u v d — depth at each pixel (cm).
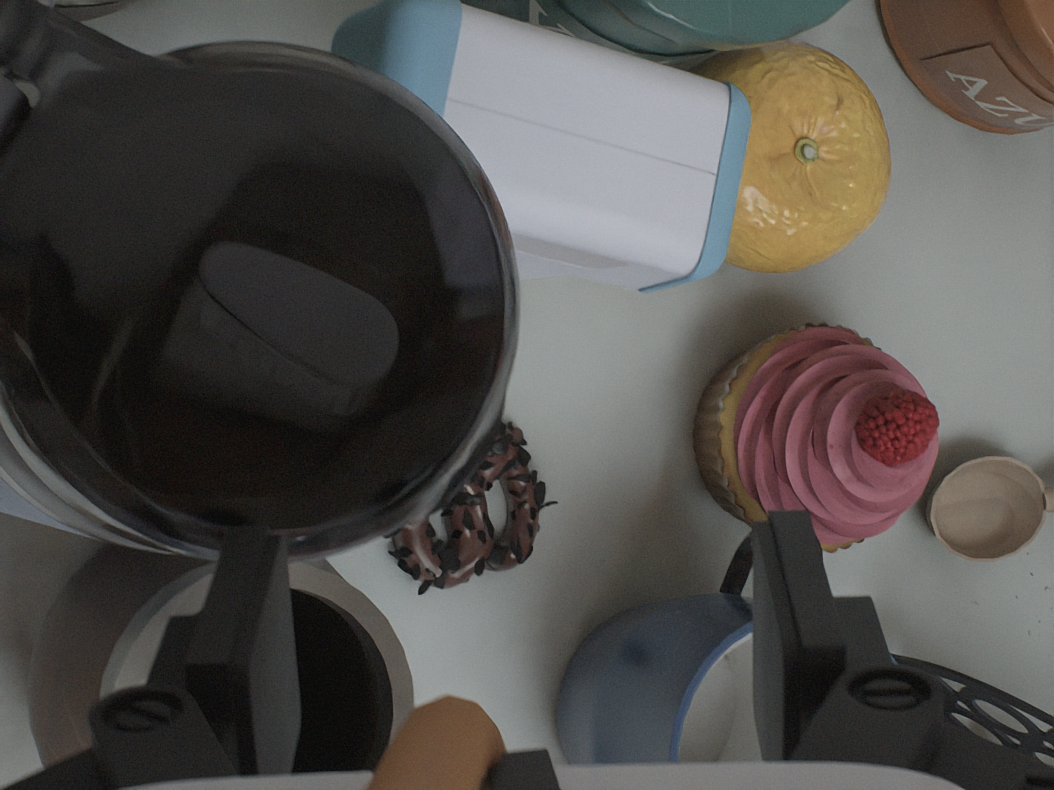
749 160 56.3
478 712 19.8
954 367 65.1
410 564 56.9
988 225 65.6
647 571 60.6
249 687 24.2
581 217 42.0
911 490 58.1
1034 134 66.3
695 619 54.7
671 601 56.9
